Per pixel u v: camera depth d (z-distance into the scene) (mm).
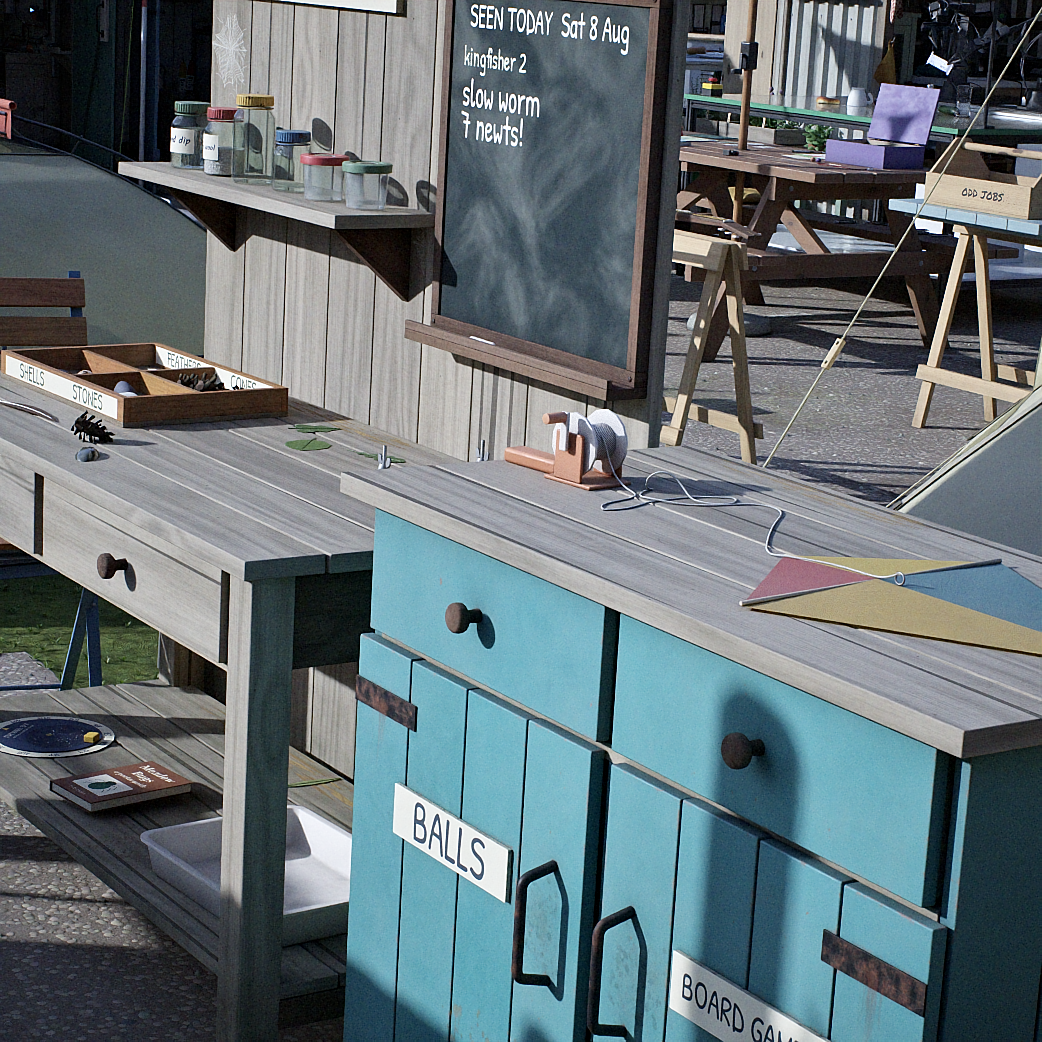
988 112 11514
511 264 3452
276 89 4023
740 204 10187
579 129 3290
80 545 3392
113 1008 3571
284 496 3315
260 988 3127
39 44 14518
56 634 5410
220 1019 3160
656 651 2449
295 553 3015
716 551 2631
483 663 2720
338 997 3195
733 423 7265
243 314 4187
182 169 4080
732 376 9199
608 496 2865
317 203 3688
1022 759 2147
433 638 2806
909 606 2424
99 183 6195
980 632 2349
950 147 8114
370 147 3786
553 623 2598
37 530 3531
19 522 3570
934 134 10463
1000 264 11126
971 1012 2183
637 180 3191
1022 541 4098
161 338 6129
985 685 2195
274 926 3118
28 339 4604
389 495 2823
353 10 3797
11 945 3769
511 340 3460
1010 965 2197
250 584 2995
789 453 7832
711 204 10882
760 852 2331
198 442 3630
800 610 2394
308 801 3813
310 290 3980
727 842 2373
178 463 3481
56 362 4086
